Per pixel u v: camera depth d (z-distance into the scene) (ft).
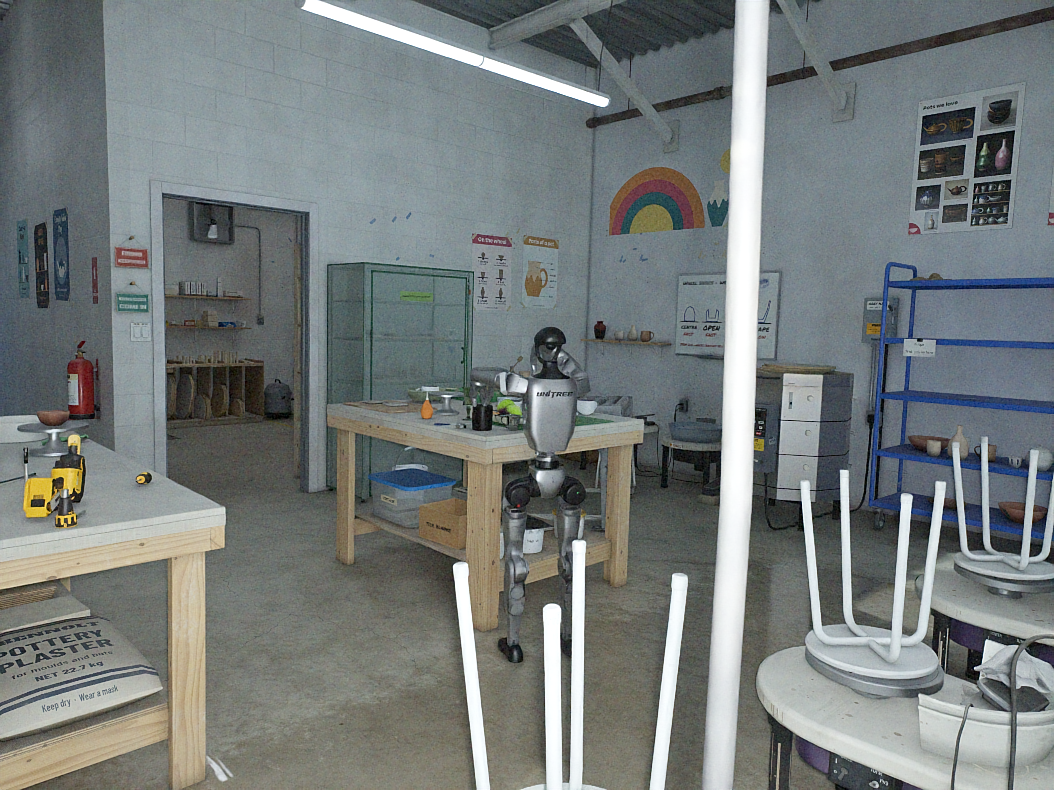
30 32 19.548
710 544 15.318
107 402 15.969
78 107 16.596
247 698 8.712
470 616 3.944
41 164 19.392
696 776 7.456
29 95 19.997
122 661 7.059
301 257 18.481
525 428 9.692
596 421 12.102
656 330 23.084
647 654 10.141
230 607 11.364
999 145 16.288
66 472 6.781
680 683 9.356
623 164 23.773
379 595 11.996
